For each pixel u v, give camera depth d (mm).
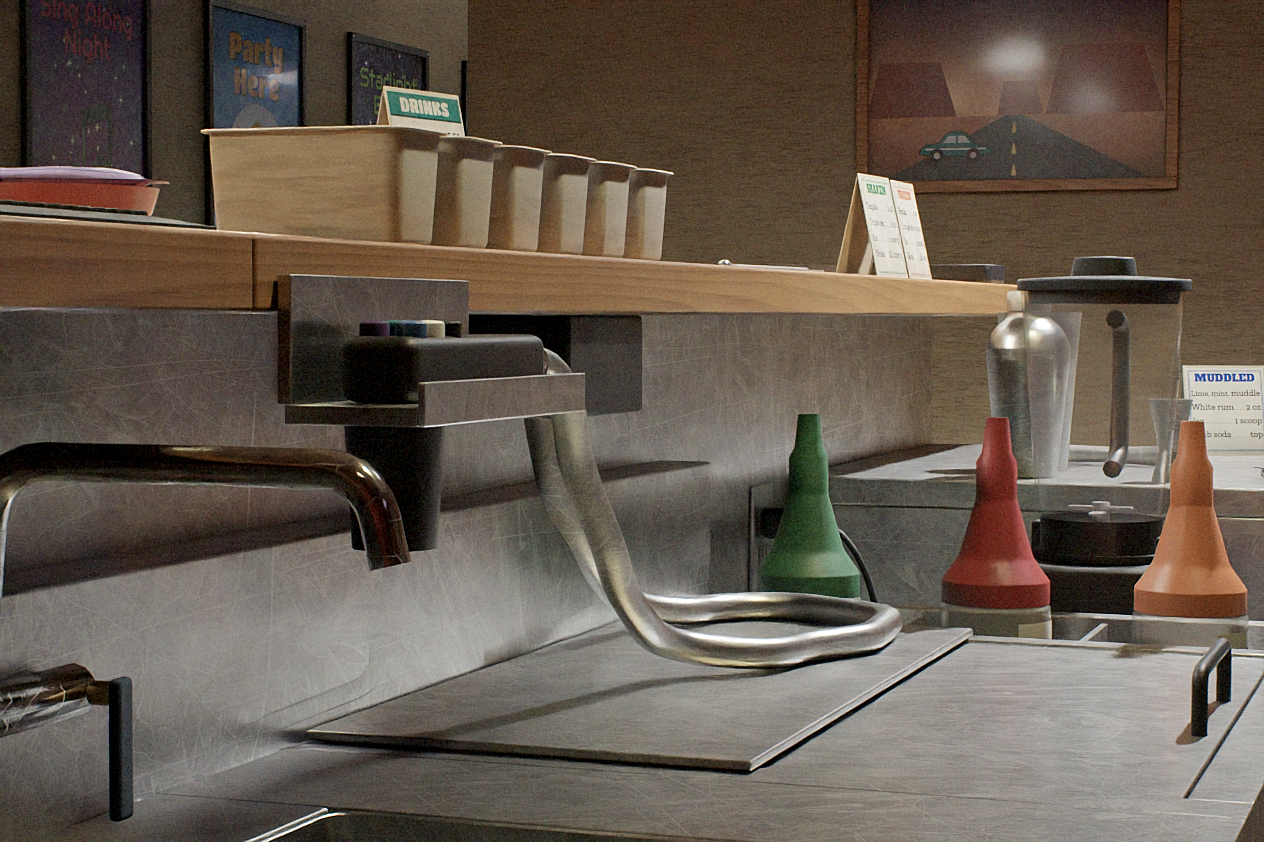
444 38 9252
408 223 1410
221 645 1305
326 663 1424
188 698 1273
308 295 1202
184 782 1271
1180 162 5473
